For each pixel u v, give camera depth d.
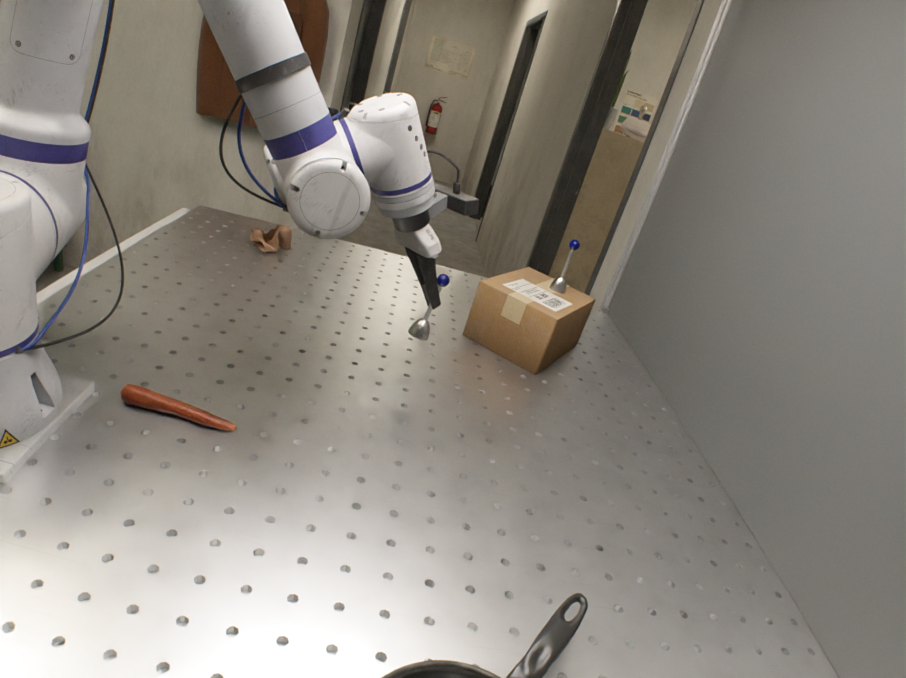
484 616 0.588
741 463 0.938
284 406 0.822
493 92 6.317
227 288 1.111
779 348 0.910
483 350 1.200
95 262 1.048
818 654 0.649
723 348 1.073
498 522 0.732
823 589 0.690
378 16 3.189
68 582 0.469
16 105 0.563
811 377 0.820
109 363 0.780
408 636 0.540
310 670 0.476
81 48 0.585
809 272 0.873
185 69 2.151
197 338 0.914
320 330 1.068
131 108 2.206
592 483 0.873
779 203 0.987
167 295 1.012
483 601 0.607
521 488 0.812
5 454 0.552
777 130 1.029
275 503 0.648
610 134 3.157
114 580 0.489
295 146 0.595
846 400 0.739
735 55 1.236
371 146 0.740
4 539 0.480
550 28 3.904
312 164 0.591
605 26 2.591
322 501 0.674
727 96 1.244
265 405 0.810
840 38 0.873
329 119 0.614
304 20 2.009
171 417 0.723
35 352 0.590
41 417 0.598
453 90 6.847
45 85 0.570
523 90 4.426
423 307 1.317
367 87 3.538
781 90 1.034
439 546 0.664
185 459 0.664
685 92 1.639
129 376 0.769
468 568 0.645
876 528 0.634
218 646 0.468
